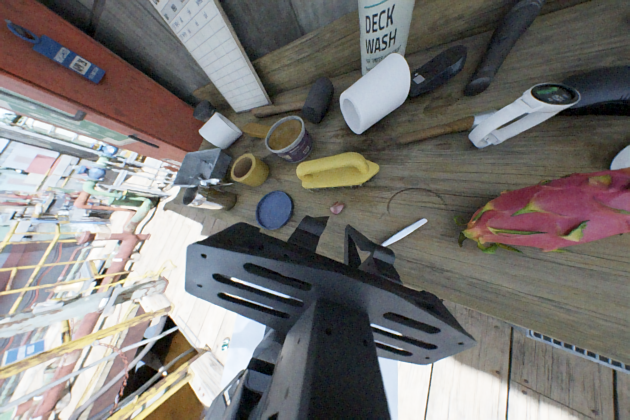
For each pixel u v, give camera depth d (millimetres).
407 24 187
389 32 188
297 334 52
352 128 275
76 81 362
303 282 73
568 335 126
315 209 270
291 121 285
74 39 349
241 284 56
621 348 115
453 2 208
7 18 288
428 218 193
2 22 286
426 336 59
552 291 136
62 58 334
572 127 160
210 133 399
